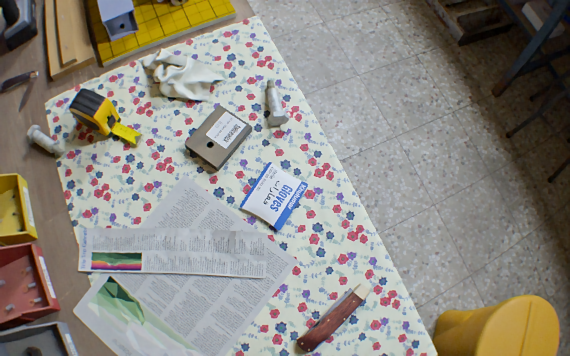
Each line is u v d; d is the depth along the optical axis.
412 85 1.737
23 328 0.486
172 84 0.692
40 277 0.582
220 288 0.604
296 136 0.693
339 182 0.668
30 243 0.565
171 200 0.644
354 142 1.628
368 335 0.593
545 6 1.680
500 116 1.722
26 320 0.541
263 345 0.580
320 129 0.700
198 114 0.696
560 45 1.684
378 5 1.882
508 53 1.857
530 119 1.525
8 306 0.549
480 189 1.596
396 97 1.711
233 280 0.609
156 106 0.697
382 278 0.622
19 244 0.592
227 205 0.647
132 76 0.715
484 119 1.709
